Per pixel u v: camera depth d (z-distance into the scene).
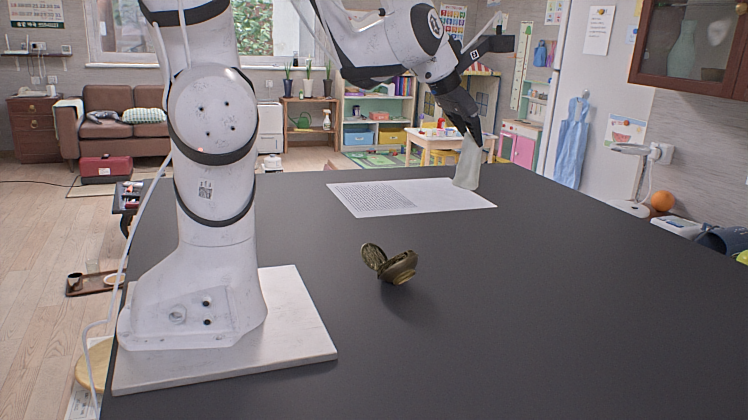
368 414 0.635
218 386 0.669
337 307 0.876
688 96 1.746
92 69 4.935
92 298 2.541
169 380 0.655
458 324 0.844
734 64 1.393
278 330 0.776
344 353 0.753
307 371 0.709
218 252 0.719
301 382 0.686
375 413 0.638
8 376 1.954
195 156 0.623
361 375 0.707
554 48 4.952
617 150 1.673
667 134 1.835
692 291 1.000
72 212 3.627
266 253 1.065
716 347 0.814
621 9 2.142
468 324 0.846
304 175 1.631
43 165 4.705
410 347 0.776
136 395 0.643
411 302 0.905
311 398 0.657
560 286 0.993
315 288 0.935
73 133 4.378
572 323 0.865
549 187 1.651
